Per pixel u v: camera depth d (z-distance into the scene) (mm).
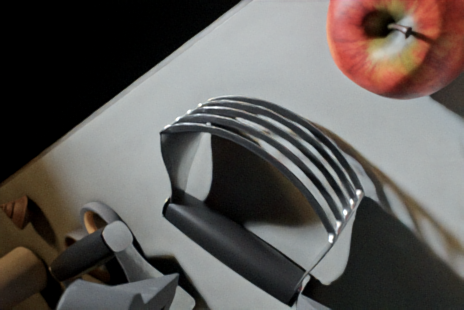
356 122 251
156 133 330
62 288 483
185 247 360
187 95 303
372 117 245
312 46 247
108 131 355
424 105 230
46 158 410
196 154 318
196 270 364
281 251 312
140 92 323
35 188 438
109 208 386
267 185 297
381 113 242
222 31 272
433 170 239
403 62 169
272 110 275
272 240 313
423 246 258
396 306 282
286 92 265
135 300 127
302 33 247
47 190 429
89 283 128
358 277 288
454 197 239
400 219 259
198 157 318
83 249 355
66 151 392
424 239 256
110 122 350
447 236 249
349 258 286
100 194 390
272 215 305
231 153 302
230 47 273
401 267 270
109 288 127
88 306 120
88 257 354
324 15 238
